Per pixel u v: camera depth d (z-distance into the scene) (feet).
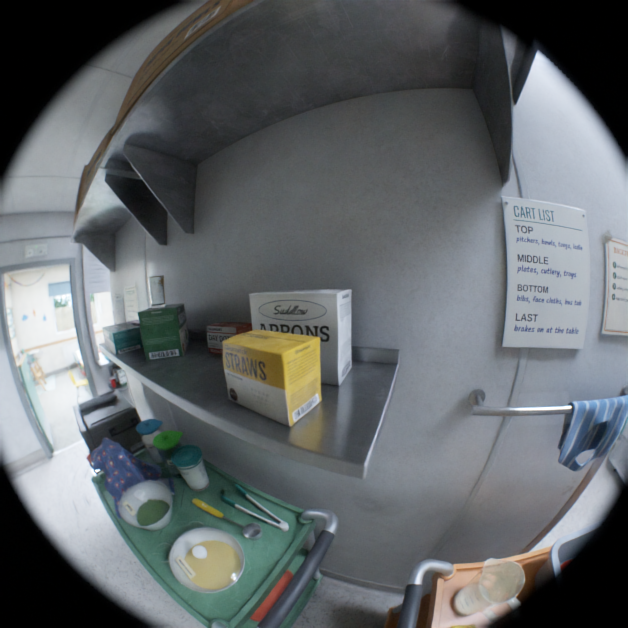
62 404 6.314
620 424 0.403
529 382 0.941
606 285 0.577
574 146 0.464
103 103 1.289
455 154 0.906
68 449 3.897
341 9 0.314
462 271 1.049
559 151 0.552
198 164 1.735
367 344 1.362
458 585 0.670
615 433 0.421
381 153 1.088
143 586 1.211
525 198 0.778
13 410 2.070
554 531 1.463
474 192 0.920
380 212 1.178
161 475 1.969
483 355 1.065
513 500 1.002
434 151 0.954
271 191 1.446
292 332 1.074
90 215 1.913
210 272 1.848
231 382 0.871
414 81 0.786
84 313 5.260
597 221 0.537
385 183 1.126
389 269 1.224
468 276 1.038
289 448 0.634
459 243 1.026
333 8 0.310
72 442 4.323
